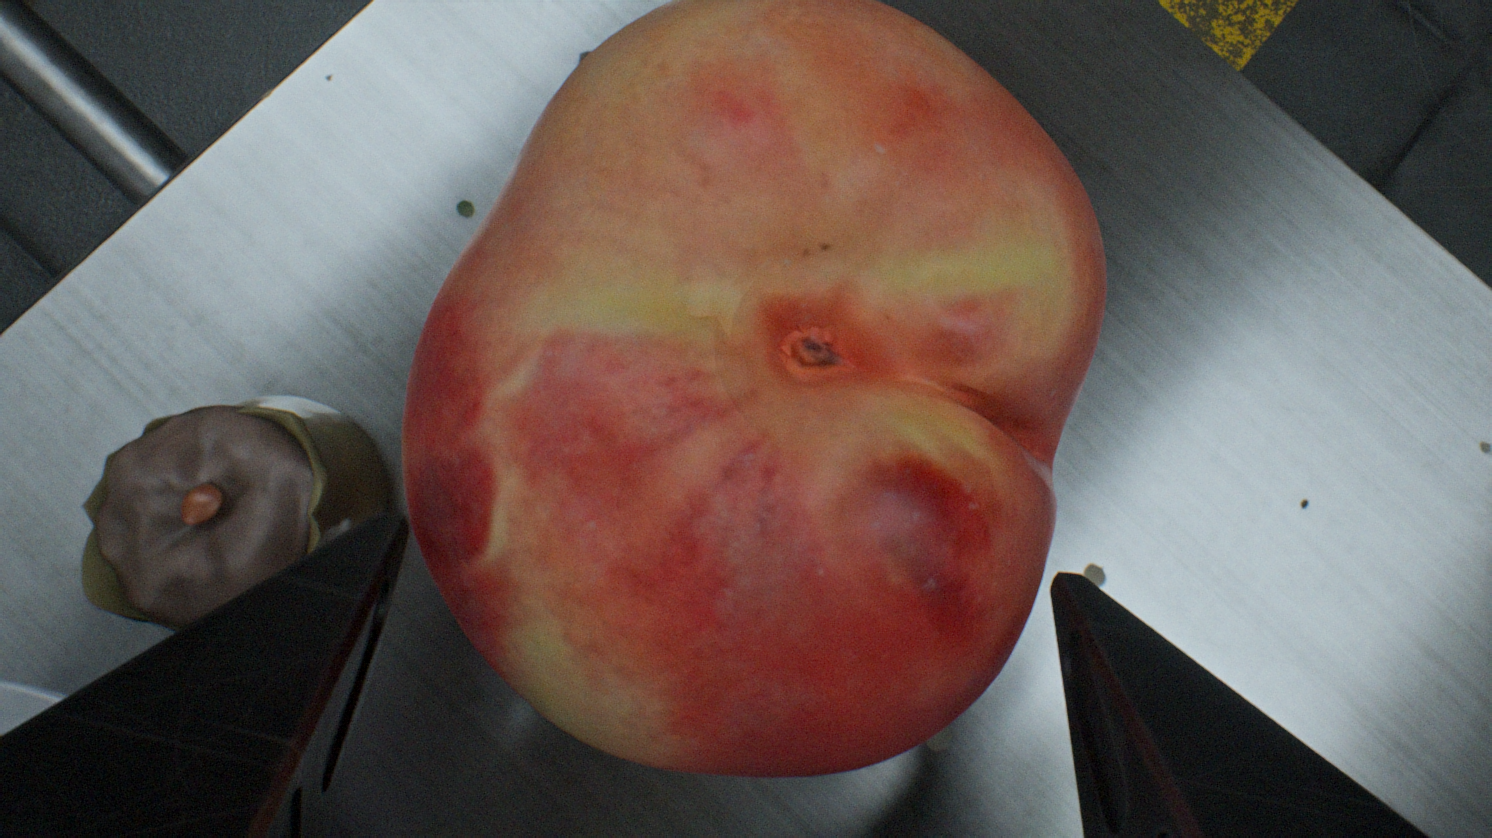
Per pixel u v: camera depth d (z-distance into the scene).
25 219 0.958
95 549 0.166
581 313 0.134
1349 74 1.123
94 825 0.102
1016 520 0.141
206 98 0.997
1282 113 0.233
